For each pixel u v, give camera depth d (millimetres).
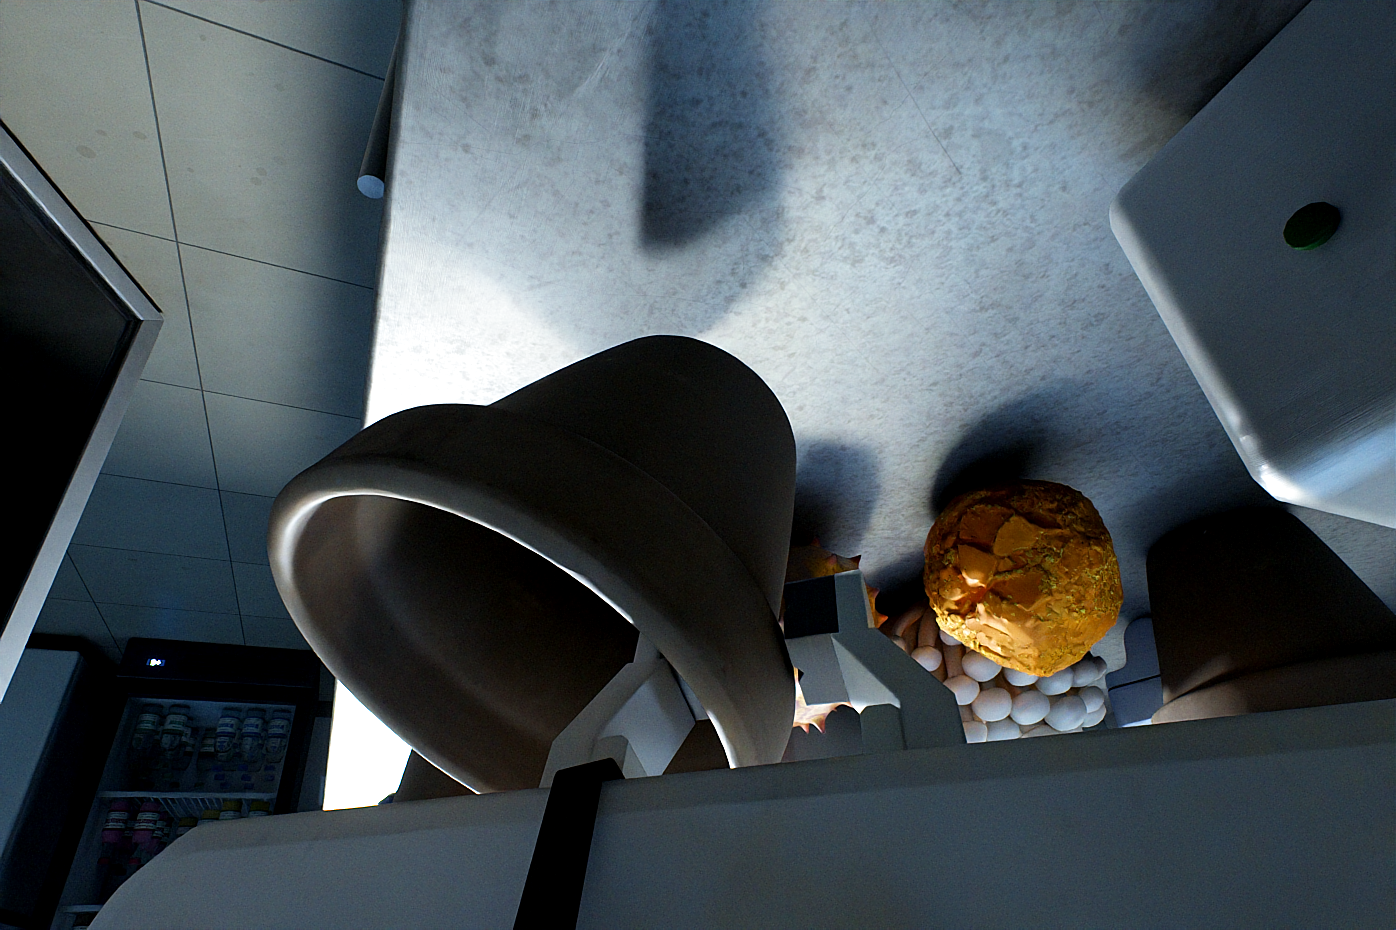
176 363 1479
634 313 215
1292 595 306
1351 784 75
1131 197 162
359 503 160
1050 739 90
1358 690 273
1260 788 77
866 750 104
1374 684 272
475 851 101
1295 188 131
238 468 1784
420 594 190
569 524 111
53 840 2529
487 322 214
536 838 99
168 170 1136
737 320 220
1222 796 77
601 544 111
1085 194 190
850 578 135
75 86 1024
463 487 112
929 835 84
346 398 1598
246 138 1102
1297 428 124
